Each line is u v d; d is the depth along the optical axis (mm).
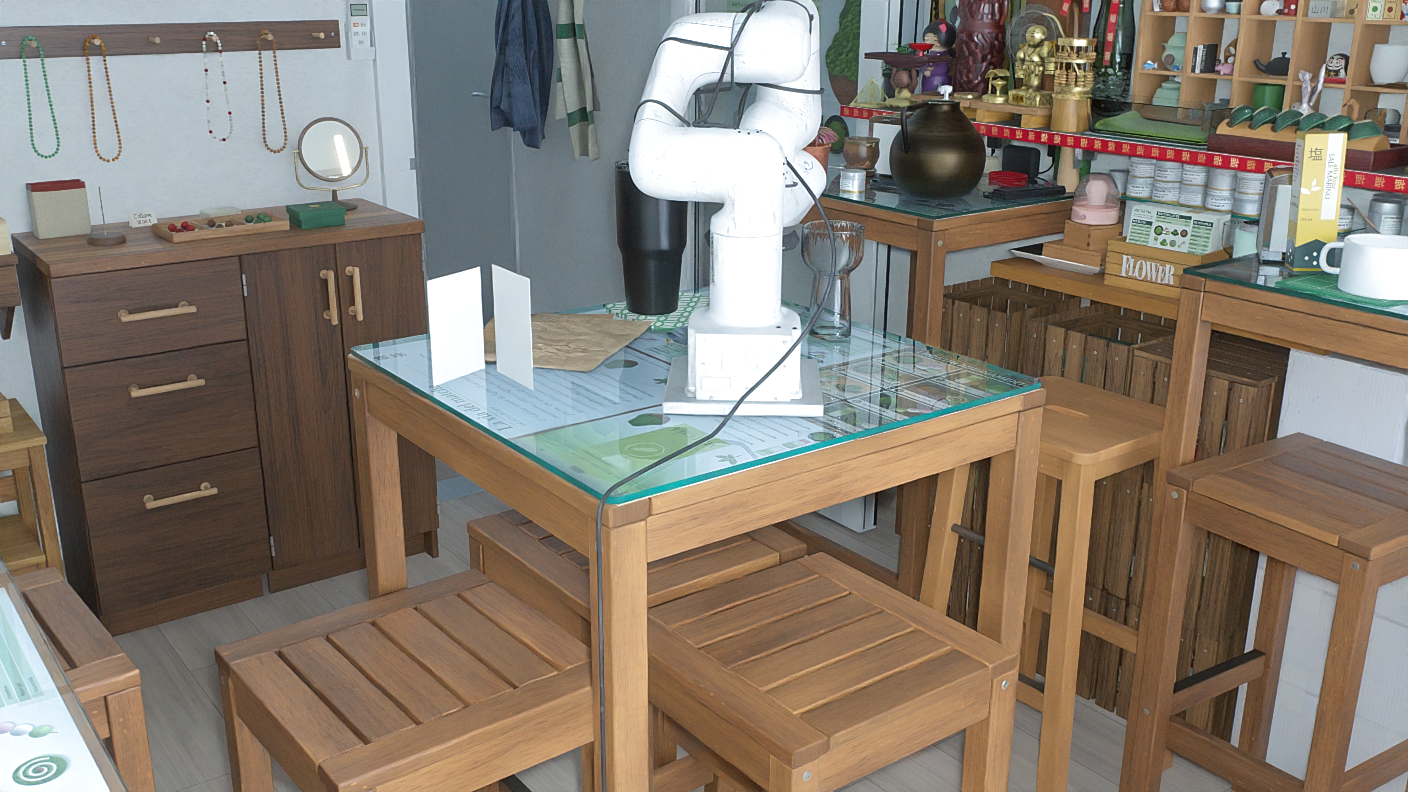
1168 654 2244
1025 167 3007
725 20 1528
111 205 3157
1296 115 2323
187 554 3096
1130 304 2551
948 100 2752
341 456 3269
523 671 1542
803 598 1723
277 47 3278
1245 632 2625
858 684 1520
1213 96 2686
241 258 2993
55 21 2985
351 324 3195
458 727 1428
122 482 2962
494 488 1412
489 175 5367
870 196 2780
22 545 2962
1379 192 2495
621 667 1271
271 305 3063
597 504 1227
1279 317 2023
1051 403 2476
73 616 1665
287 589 3351
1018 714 2814
